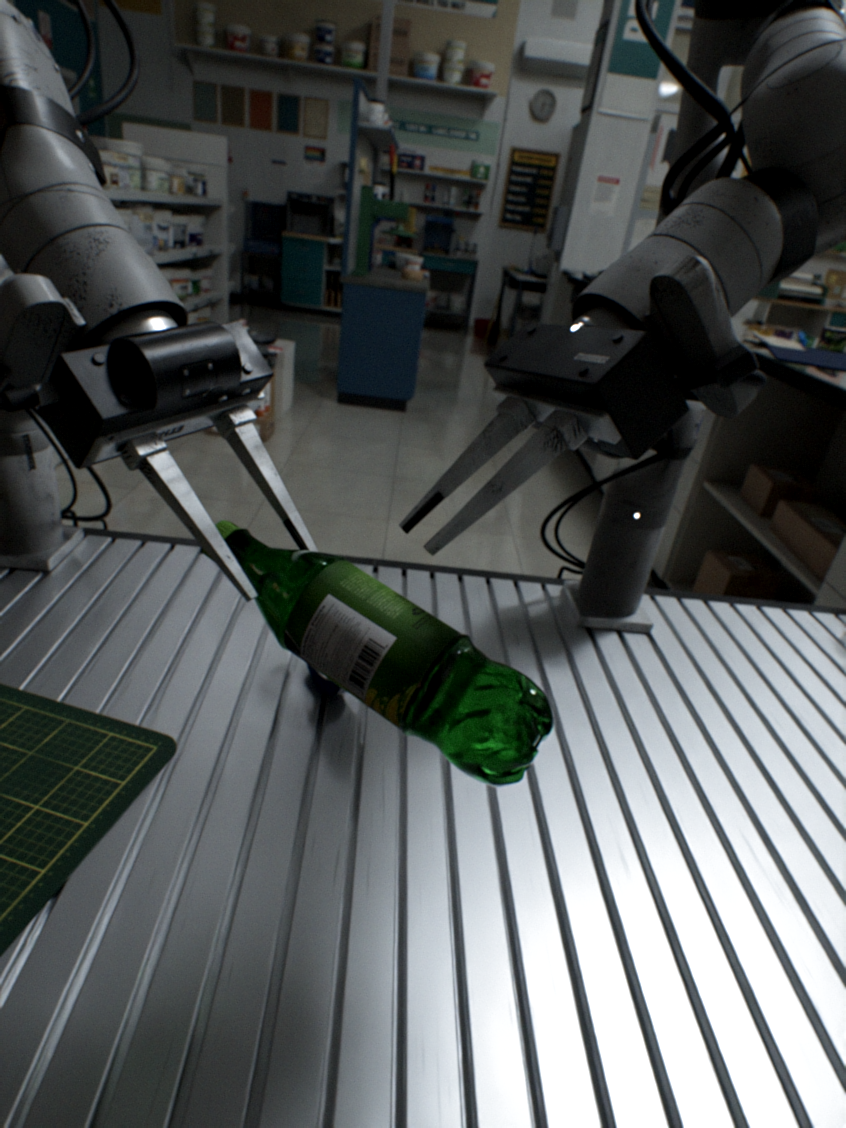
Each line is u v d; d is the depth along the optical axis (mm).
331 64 7635
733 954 547
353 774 683
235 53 7505
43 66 380
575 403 364
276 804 622
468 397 5602
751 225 366
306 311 8541
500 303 8024
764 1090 458
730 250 366
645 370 339
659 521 914
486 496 368
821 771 758
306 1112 414
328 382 5455
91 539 1024
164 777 647
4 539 914
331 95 7928
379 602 362
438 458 4083
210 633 847
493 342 8231
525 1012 493
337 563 379
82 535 1018
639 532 916
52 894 516
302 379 5435
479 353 7567
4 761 624
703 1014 501
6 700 694
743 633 1017
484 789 671
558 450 370
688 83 441
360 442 4170
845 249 8438
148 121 8089
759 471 2285
